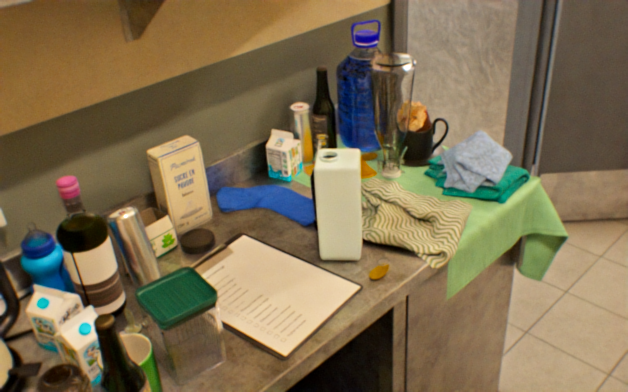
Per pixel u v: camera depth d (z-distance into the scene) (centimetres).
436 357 144.4
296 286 115.4
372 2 164.6
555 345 221.1
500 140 293.1
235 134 146.6
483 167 136.9
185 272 99.6
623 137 261.5
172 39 126.0
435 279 130.3
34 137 112.9
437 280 131.1
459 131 308.3
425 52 303.3
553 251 153.7
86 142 120.4
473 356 160.7
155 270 116.2
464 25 281.4
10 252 116.7
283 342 103.2
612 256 262.3
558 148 264.0
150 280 115.7
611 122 257.9
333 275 117.5
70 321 94.4
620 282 247.9
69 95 114.8
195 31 129.2
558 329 227.8
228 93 140.9
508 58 272.4
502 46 272.1
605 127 259.0
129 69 121.6
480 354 163.8
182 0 124.6
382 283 115.4
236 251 125.9
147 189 134.2
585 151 264.9
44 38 108.1
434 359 144.0
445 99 306.4
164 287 96.6
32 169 114.6
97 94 118.6
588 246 269.1
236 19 135.5
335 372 158.1
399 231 127.6
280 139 147.5
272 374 98.0
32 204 117.0
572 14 234.3
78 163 120.7
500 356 175.4
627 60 243.9
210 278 118.8
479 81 288.0
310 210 137.1
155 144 131.8
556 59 243.4
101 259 102.2
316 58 157.0
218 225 135.2
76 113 117.0
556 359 215.6
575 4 232.3
